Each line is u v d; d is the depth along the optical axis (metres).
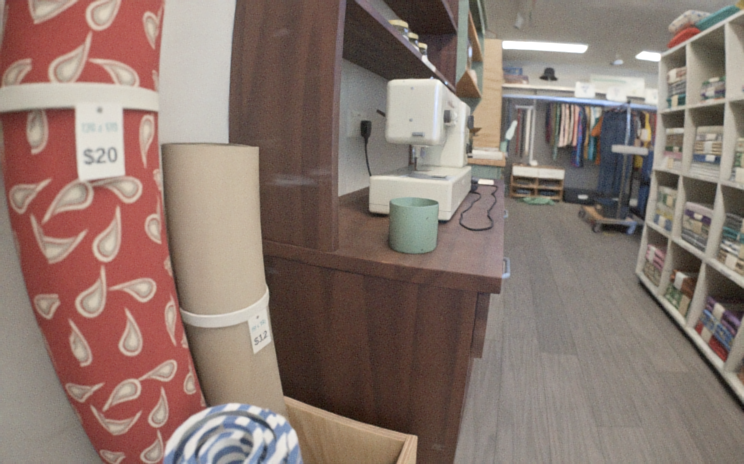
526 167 5.526
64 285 0.146
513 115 5.484
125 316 0.180
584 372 1.186
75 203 0.150
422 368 0.443
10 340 0.166
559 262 2.485
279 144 0.447
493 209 0.785
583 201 4.994
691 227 1.496
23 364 0.174
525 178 5.558
